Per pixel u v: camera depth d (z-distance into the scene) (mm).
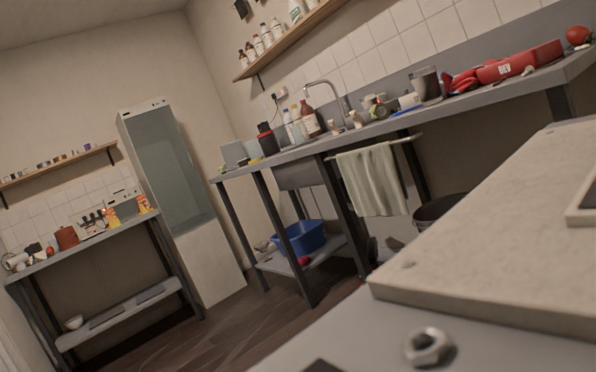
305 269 2098
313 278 2486
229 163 2247
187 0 3038
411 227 1999
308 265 2137
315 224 2493
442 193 1737
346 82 1958
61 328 2387
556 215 277
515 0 1122
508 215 320
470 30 1302
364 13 1677
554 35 1057
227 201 2494
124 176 2799
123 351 2435
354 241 1474
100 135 2732
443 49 1429
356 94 1913
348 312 322
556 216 276
